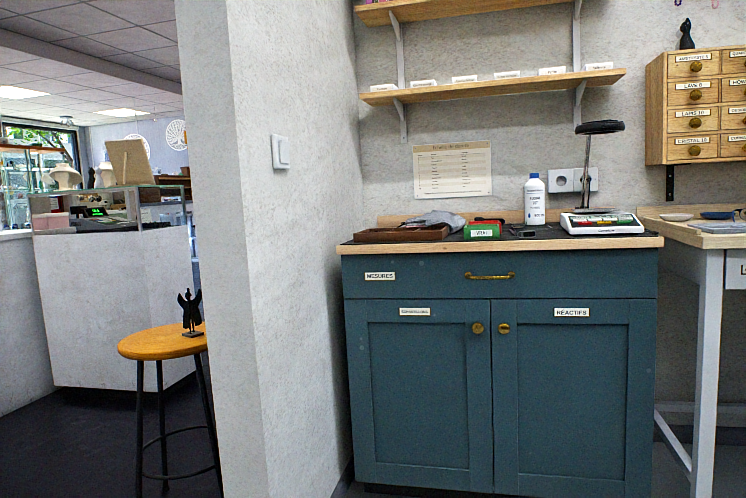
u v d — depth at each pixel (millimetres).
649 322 1307
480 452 1468
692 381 1803
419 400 1499
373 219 2005
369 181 1987
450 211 1927
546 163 1820
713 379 1254
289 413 1243
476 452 1471
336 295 1634
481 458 1470
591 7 1712
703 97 1503
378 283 1470
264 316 1123
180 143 7947
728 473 1624
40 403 2537
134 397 2540
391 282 1460
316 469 1417
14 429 2245
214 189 1048
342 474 1647
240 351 1088
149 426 2222
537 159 1825
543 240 1322
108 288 2446
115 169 2509
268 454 1123
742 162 1668
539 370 1402
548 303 1363
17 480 1816
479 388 1442
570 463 1417
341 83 1741
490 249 1358
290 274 1271
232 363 1097
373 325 1501
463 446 1487
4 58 4283
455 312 1428
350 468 1707
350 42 1864
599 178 1784
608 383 1361
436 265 1422
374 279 1471
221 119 1022
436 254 1417
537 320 1376
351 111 1857
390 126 1936
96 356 2524
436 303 1437
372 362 1518
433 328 1458
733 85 1478
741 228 1213
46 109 6664
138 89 5856
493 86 1644
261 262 1114
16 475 1851
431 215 1622
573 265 1333
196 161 1049
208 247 1070
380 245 1430
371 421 1538
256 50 1110
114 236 2395
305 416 1346
